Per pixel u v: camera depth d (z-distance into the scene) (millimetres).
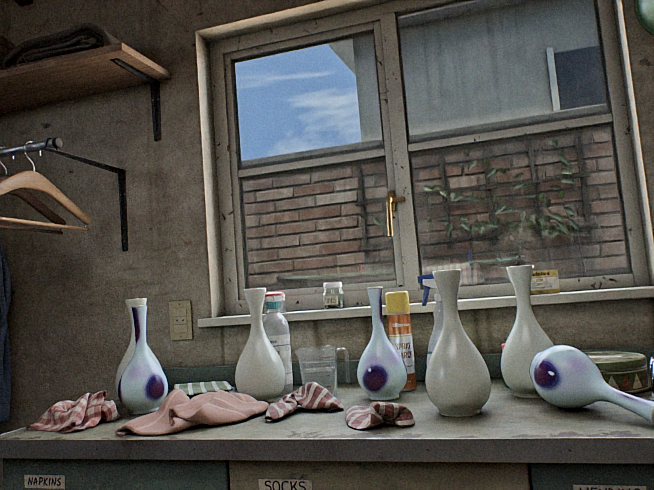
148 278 1771
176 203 1760
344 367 1544
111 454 1076
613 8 1520
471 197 3022
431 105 5028
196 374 1673
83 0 1919
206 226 1732
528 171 2991
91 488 1113
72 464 1129
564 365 1006
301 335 1612
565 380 995
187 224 1744
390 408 997
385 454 926
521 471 887
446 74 5008
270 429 1059
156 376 1328
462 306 1458
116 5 1878
